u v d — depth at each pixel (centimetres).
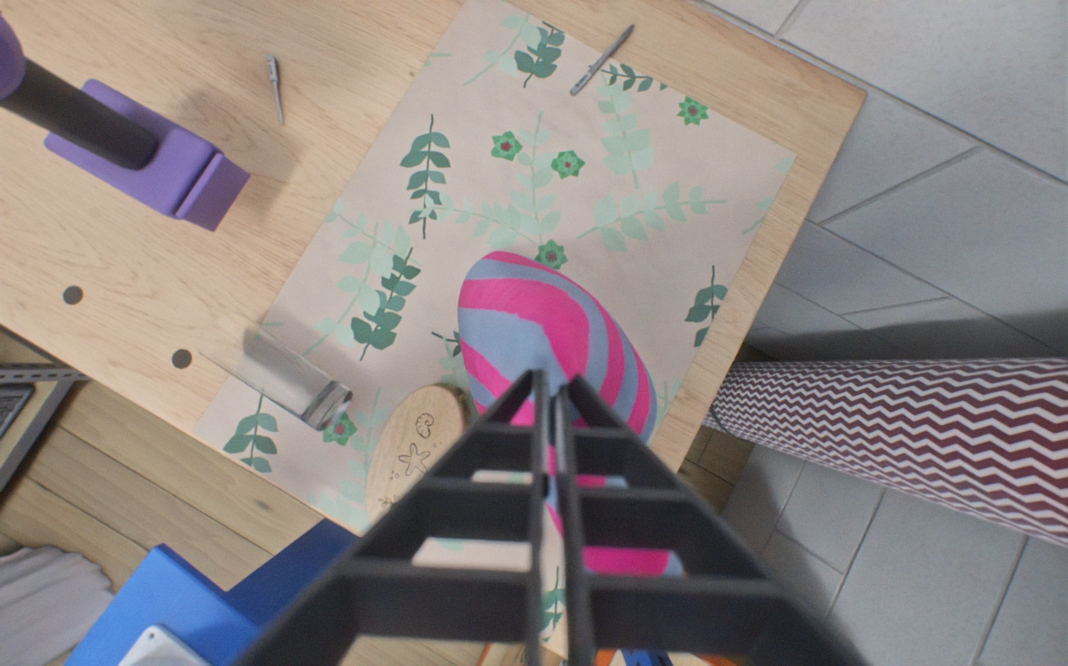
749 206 38.2
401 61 39.6
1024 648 51.7
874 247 59.2
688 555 6.8
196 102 39.1
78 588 112.6
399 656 117.8
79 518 121.2
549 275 21.4
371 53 39.6
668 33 40.0
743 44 39.9
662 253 37.6
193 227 37.8
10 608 99.4
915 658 61.4
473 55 39.4
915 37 34.0
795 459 105.4
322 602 5.1
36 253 37.5
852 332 85.9
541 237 37.7
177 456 123.1
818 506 91.4
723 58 39.7
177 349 36.7
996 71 33.3
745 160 38.6
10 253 37.5
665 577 5.3
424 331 36.8
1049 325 55.7
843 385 61.7
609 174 38.3
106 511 121.4
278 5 40.1
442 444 31.2
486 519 6.9
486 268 31.9
